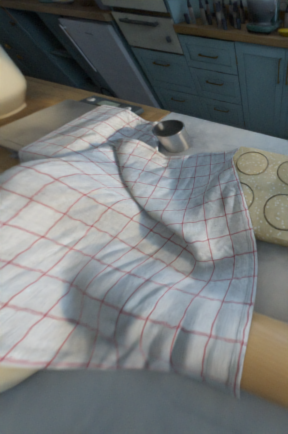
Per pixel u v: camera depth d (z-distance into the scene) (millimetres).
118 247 205
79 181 207
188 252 224
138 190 250
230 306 158
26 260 165
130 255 201
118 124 364
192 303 153
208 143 367
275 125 1484
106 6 1245
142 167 281
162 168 306
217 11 986
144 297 151
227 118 1621
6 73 363
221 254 211
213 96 1458
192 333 135
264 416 145
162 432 138
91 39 1365
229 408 147
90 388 151
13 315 141
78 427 138
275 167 286
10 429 136
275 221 223
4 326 136
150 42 1251
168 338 133
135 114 396
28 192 178
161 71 1439
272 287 204
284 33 980
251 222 223
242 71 1195
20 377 140
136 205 236
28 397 147
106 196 217
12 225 168
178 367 135
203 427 140
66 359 147
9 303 143
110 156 283
